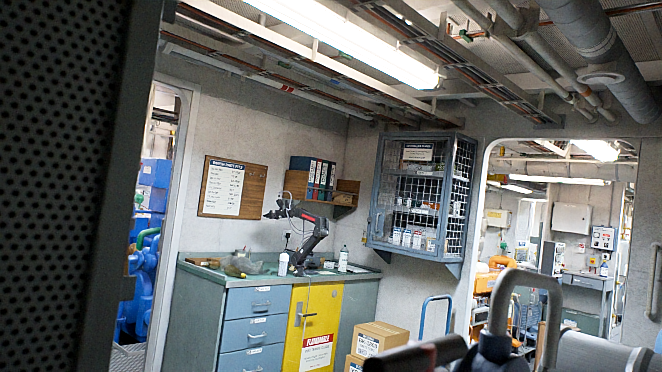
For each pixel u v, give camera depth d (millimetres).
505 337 607
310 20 1649
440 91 2903
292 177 3415
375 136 3788
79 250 487
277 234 3468
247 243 3265
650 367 1052
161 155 6469
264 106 3296
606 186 6567
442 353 404
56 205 468
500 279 631
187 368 2649
